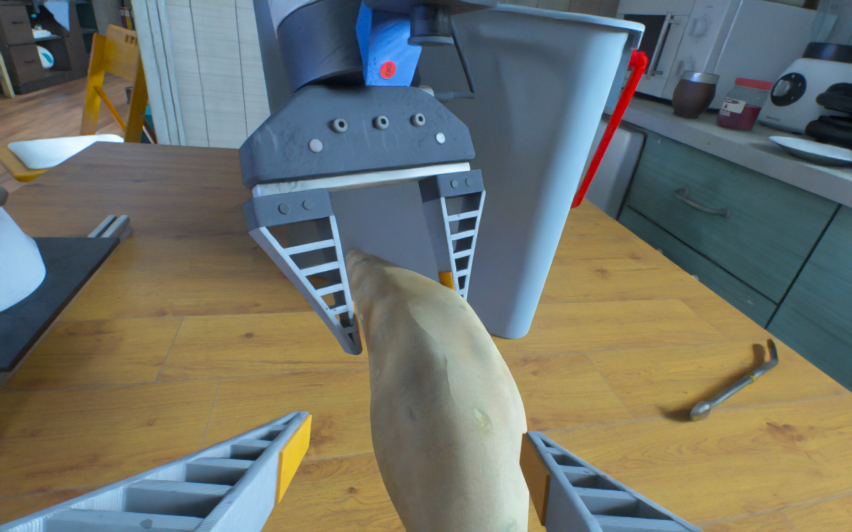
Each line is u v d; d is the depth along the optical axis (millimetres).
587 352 400
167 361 327
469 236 240
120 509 74
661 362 401
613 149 1086
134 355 328
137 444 266
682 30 1106
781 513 280
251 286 425
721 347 434
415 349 160
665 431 328
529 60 276
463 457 130
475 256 367
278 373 331
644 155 1015
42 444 258
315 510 245
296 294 423
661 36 1120
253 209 171
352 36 177
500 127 304
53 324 343
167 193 589
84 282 361
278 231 533
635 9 1275
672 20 1106
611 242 632
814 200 661
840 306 628
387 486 142
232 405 300
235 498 74
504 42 276
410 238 382
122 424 277
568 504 85
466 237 242
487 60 285
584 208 747
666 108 1094
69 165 631
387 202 372
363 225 394
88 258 386
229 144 1351
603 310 467
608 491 90
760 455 320
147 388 303
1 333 296
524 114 294
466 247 240
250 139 170
